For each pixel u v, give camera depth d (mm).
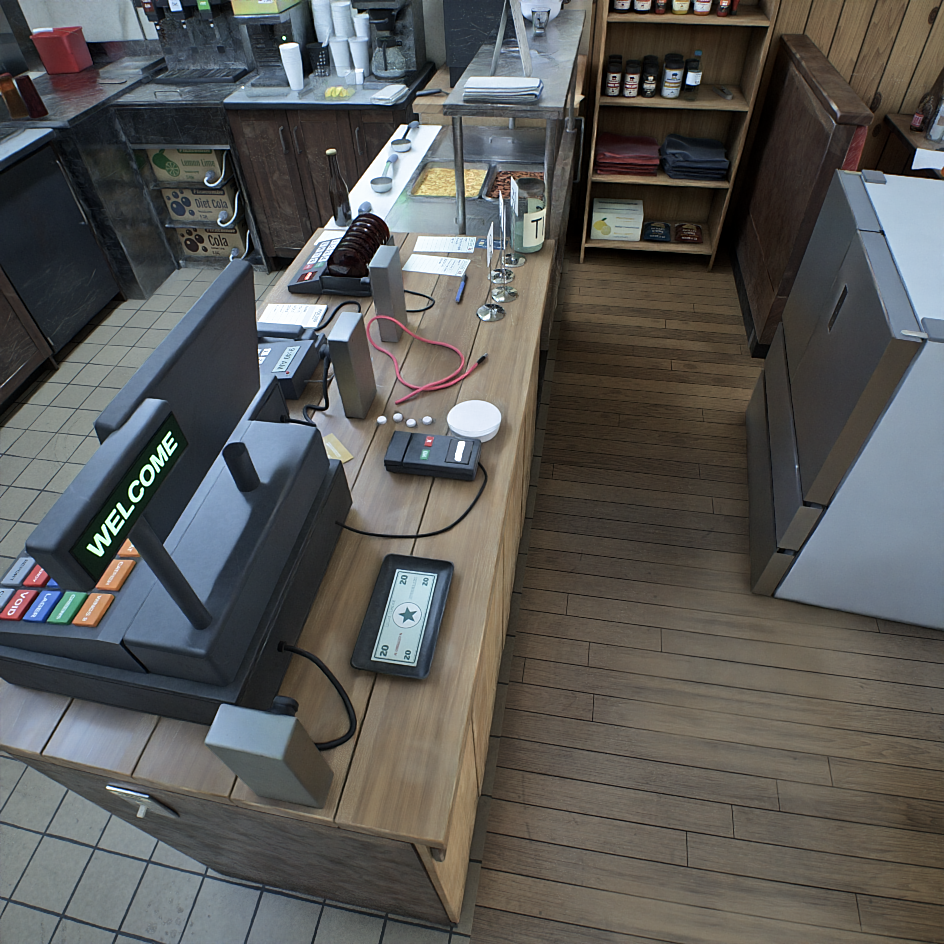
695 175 3063
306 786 685
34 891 1492
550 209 1674
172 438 579
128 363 2988
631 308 3155
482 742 1407
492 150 2371
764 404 2271
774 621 1941
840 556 1763
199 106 2867
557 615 1986
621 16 2606
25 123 2724
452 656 885
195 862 1535
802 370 1861
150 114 2932
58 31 3262
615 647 1903
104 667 763
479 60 1770
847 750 1665
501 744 1717
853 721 1718
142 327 3198
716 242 3247
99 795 954
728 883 1468
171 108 2894
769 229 2748
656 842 1536
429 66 3103
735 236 3378
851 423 1433
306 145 2956
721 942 1387
